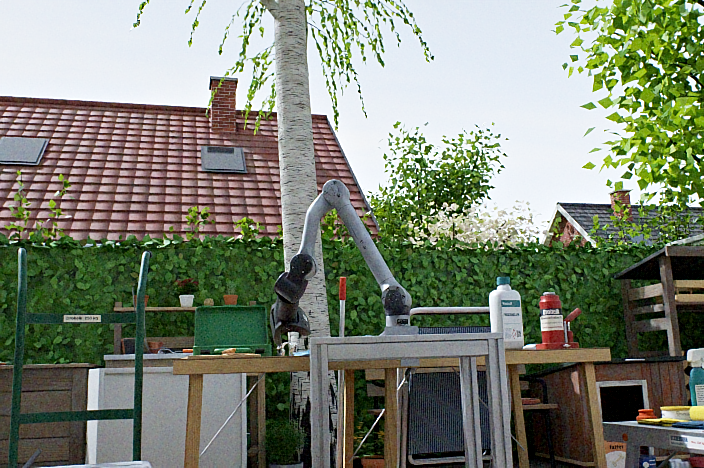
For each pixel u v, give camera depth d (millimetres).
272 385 4868
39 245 4735
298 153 4573
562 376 4775
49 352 4585
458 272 5432
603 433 2423
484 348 1660
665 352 5285
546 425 4641
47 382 3779
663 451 4634
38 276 4673
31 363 4535
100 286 4758
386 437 2031
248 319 2610
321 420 1606
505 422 1627
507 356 2148
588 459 4489
